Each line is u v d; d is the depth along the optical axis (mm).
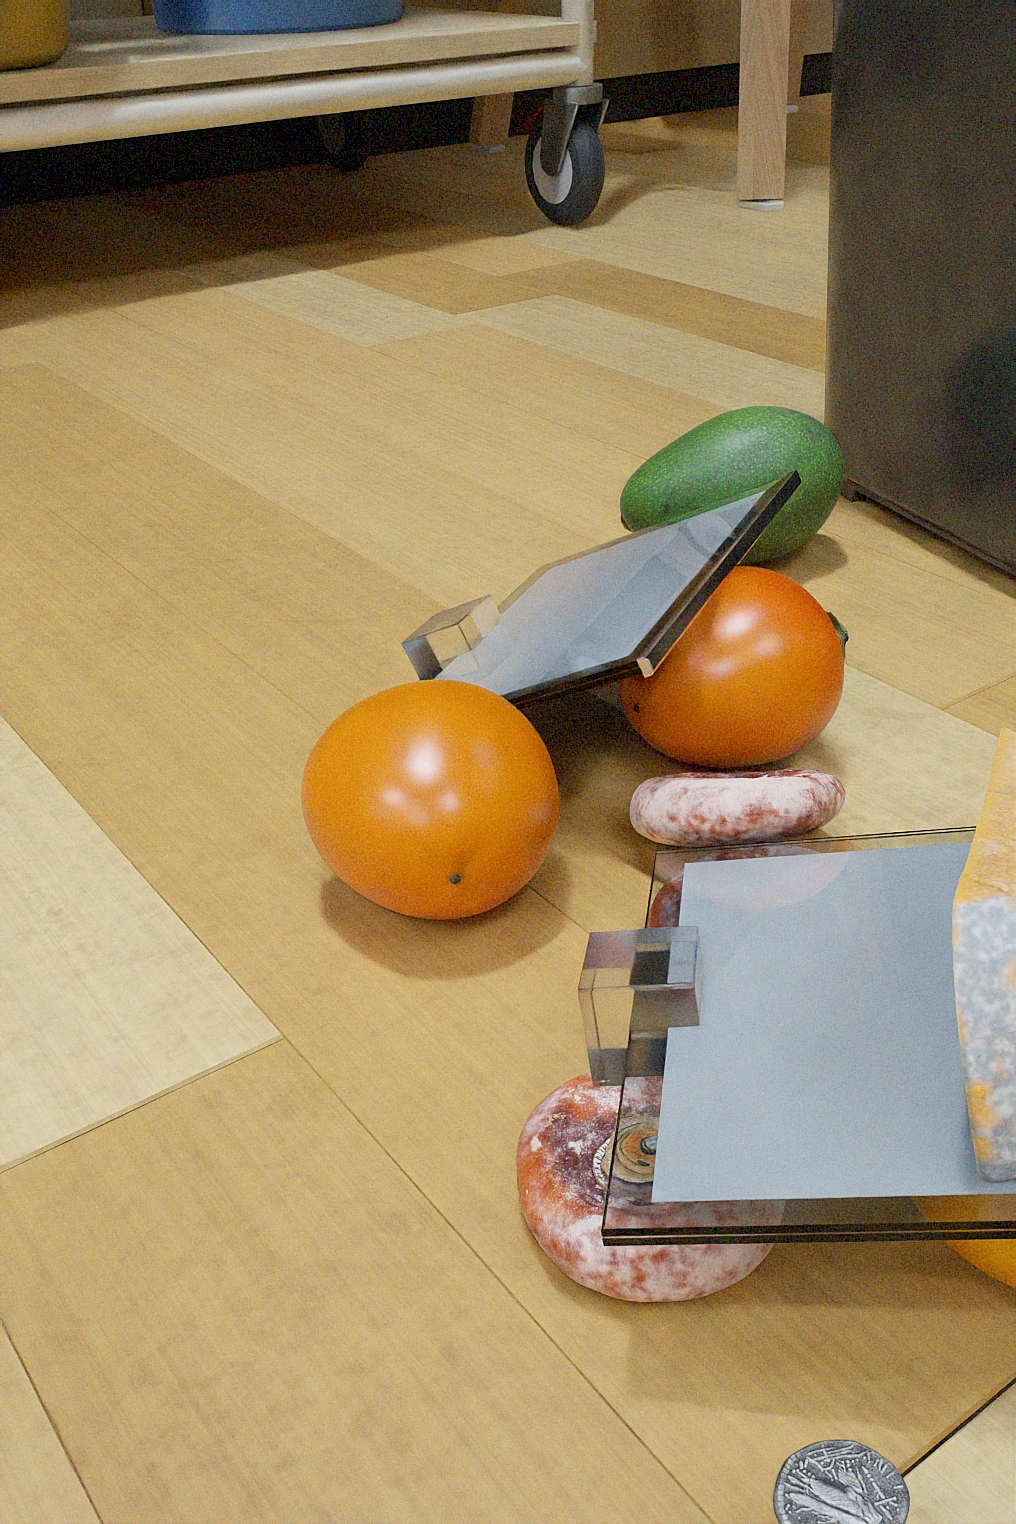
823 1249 330
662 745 483
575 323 1029
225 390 912
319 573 664
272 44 1105
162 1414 298
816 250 1208
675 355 953
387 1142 361
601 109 1260
